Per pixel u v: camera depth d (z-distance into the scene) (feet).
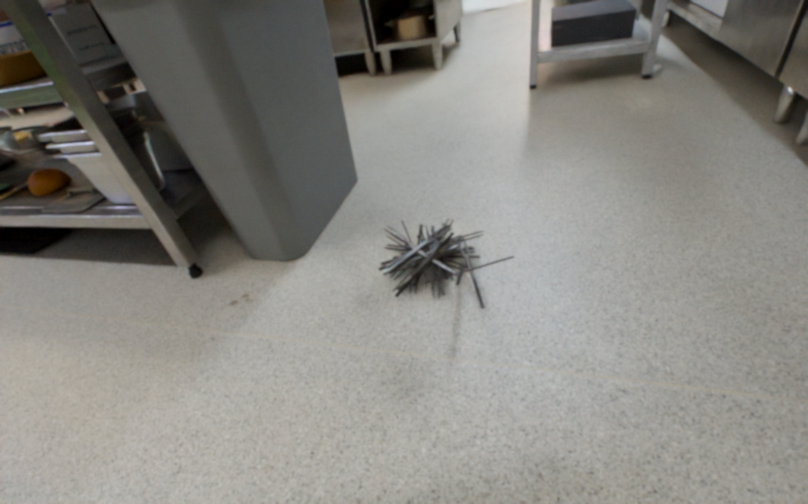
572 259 2.778
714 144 3.687
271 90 2.758
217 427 2.191
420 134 5.129
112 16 2.243
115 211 3.162
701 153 3.600
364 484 1.828
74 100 2.435
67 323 3.185
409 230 3.412
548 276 2.686
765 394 1.836
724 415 1.794
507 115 5.140
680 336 2.152
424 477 1.807
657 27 4.925
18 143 4.968
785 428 1.710
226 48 2.331
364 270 3.078
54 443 2.290
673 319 2.245
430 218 3.506
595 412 1.904
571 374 2.083
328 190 3.677
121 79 2.661
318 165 3.465
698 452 1.695
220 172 2.845
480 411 2.006
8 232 4.668
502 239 3.093
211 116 2.534
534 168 3.905
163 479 2.005
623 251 2.755
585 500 1.630
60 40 2.315
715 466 1.644
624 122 4.385
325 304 2.843
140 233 4.237
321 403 2.202
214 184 2.944
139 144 3.051
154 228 3.047
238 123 2.558
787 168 3.198
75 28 3.039
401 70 8.086
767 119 3.892
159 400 2.409
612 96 5.047
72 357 2.852
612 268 2.643
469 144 4.621
